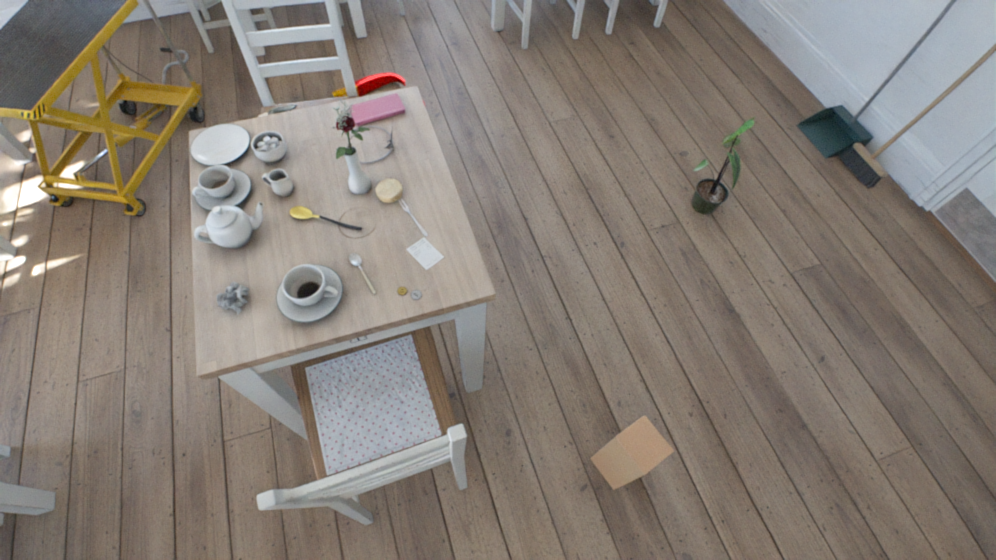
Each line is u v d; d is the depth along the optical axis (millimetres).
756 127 2532
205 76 2617
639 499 1636
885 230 2223
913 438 1758
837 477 1685
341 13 2923
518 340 1906
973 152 2021
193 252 1174
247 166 1312
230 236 1121
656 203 2259
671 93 2641
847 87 2481
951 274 2114
